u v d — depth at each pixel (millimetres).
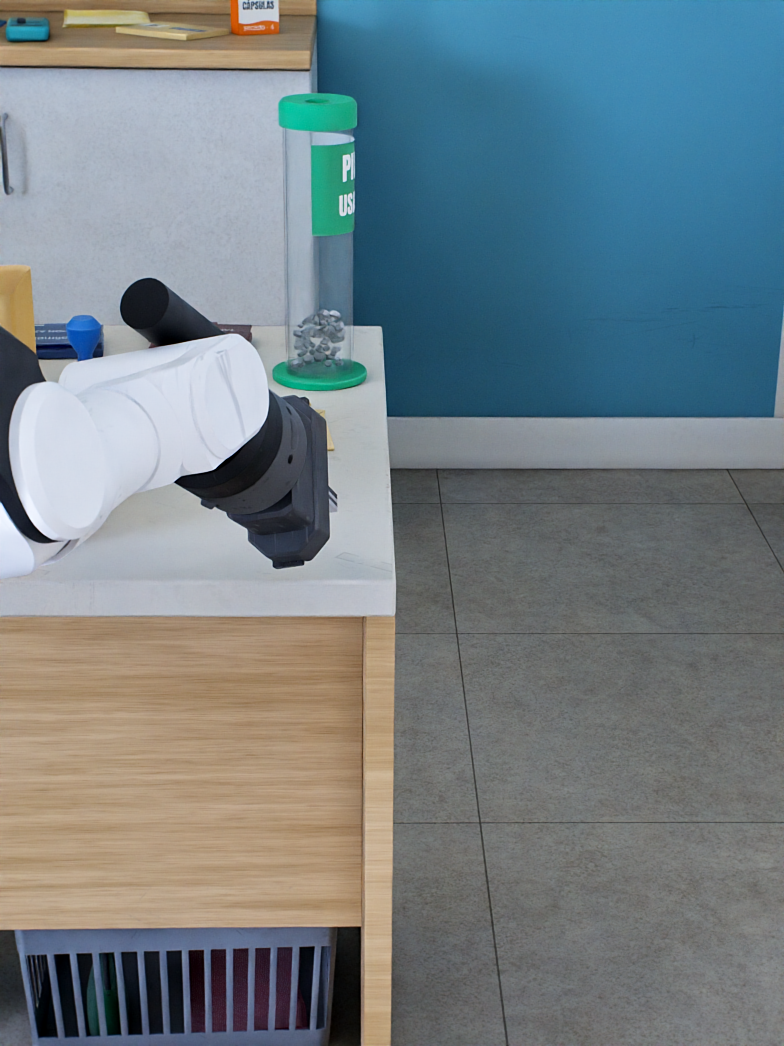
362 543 1425
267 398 1164
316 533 1298
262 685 1766
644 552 3377
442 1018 2087
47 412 883
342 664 1760
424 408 3747
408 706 2796
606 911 2289
